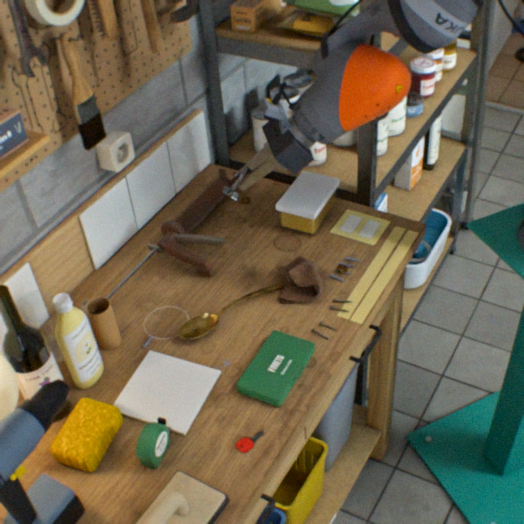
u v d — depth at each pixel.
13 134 1.070
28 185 1.271
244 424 1.203
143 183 1.549
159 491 1.115
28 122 1.182
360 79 1.179
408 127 1.887
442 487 2.065
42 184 1.303
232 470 1.138
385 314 1.709
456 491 2.038
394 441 2.192
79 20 1.205
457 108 3.218
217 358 1.311
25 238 1.309
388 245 1.513
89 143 1.271
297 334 1.344
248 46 1.555
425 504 2.028
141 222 1.589
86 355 1.231
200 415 1.220
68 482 1.132
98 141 1.293
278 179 1.779
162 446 1.145
